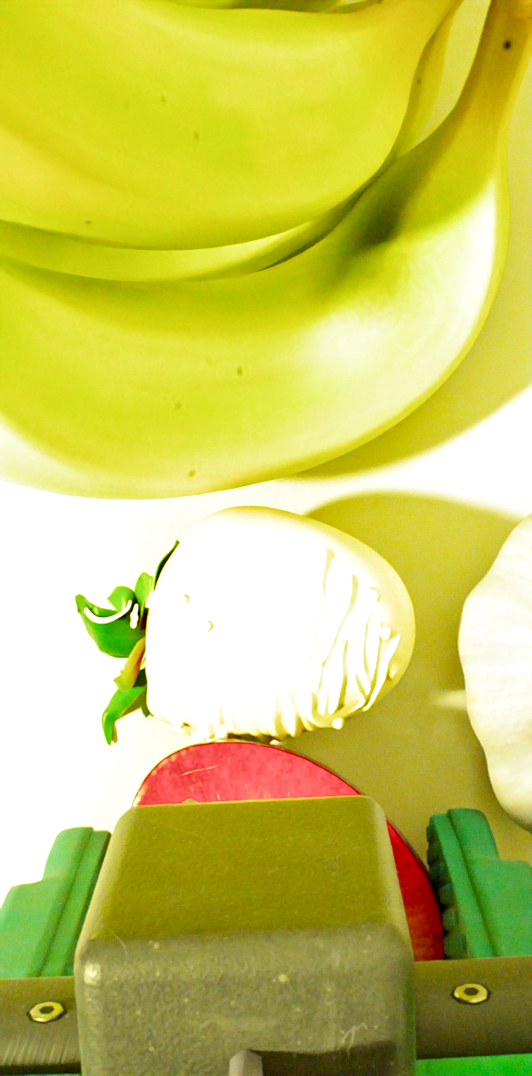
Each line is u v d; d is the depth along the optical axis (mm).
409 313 229
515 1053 134
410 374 233
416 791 249
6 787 252
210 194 188
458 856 214
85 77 163
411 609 221
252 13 204
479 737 225
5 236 210
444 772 250
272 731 221
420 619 255
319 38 198
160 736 253
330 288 230
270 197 195
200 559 220
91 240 192
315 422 228
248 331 219
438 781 249
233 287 229
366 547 223
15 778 252
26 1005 148
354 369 229
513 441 260
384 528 258
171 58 176
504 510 258
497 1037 135
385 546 257
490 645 218
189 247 202
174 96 177
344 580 214
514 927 186
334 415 230
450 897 205
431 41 234
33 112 158
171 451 210
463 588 255
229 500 260
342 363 228
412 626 220
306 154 197
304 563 215
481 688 221
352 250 234
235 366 216
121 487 210
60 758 253
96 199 176
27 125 158
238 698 217
